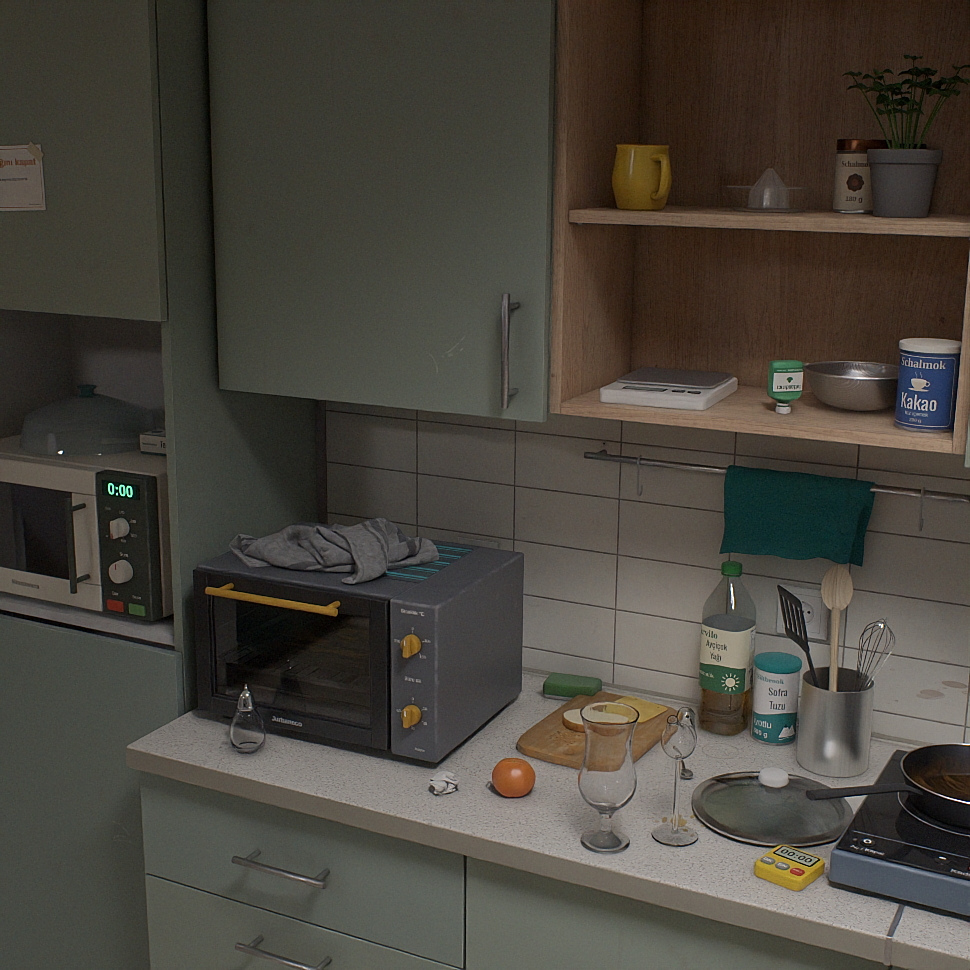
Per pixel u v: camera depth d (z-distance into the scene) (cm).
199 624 226.7
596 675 248.0
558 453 242.5
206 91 223.5
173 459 227.2
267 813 214.3
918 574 218.2
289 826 212.8
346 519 265.8
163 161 216.1
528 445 244.9
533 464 245.2
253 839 216.7
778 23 209.5
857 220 183.1
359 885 208.9
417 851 202.6
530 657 253.5
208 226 227.9
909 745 224.0
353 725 218.0
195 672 238.4
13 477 247.3
